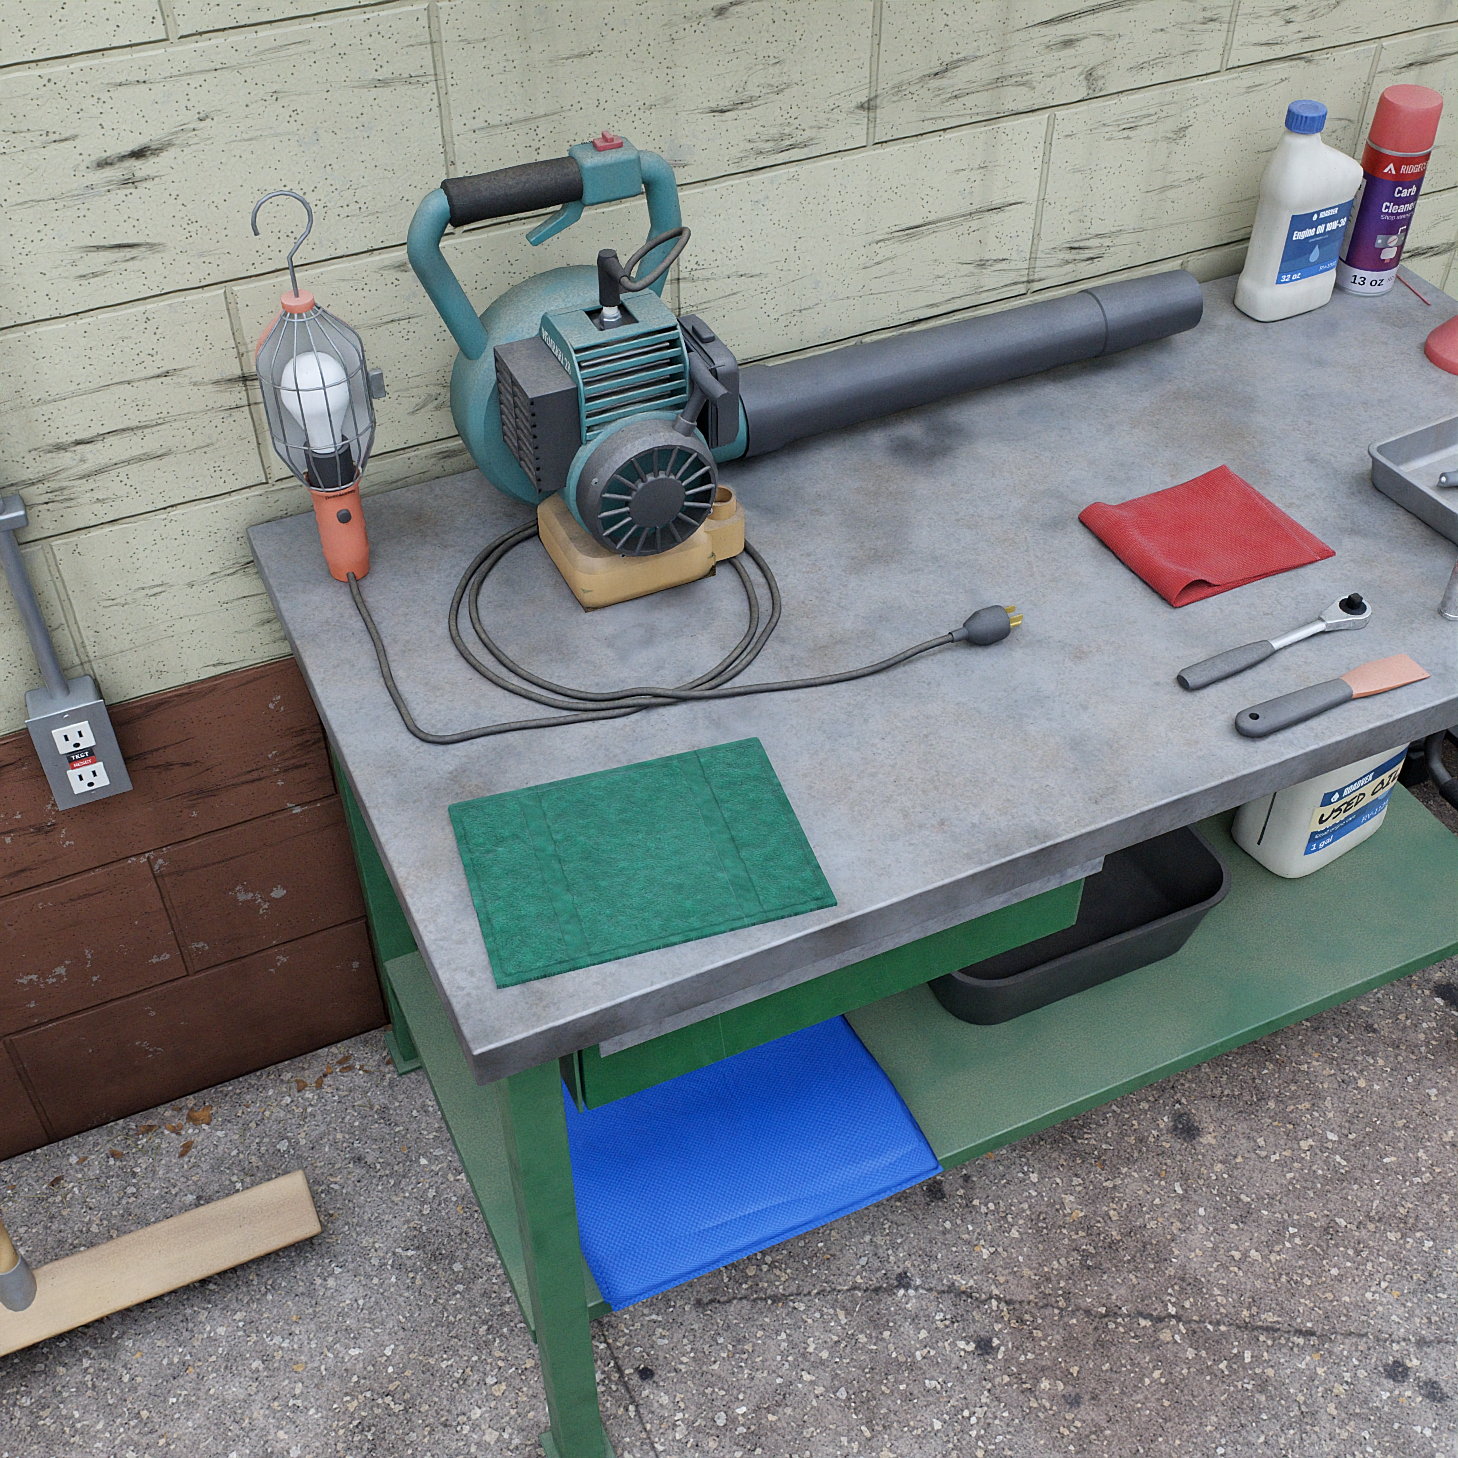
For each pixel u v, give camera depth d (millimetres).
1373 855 2072
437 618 1493
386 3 1354
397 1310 1862
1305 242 1794
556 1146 1343
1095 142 1739
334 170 1421
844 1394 1792
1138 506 1594
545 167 1386
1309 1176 1980
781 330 1720
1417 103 1754
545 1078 1280
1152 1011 1903
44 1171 1988
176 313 1440
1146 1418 1773
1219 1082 2074
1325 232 1799
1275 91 1797
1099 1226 1934
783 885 1263
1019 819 1317
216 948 1927
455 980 1205
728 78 1520
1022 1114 1806
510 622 1489
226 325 1466
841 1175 1734
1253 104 1796
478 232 1511
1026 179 1731
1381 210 1823
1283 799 1978
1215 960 1955
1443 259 2075
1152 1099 2056
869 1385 1800
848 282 1718
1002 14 1598
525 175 1379
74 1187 1972
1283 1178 1978
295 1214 1830
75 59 1283
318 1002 2057
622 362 1375
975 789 1341
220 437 1530
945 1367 1814
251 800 1812
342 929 1995
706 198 1588
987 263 1778
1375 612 1496
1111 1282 1884
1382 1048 2109
